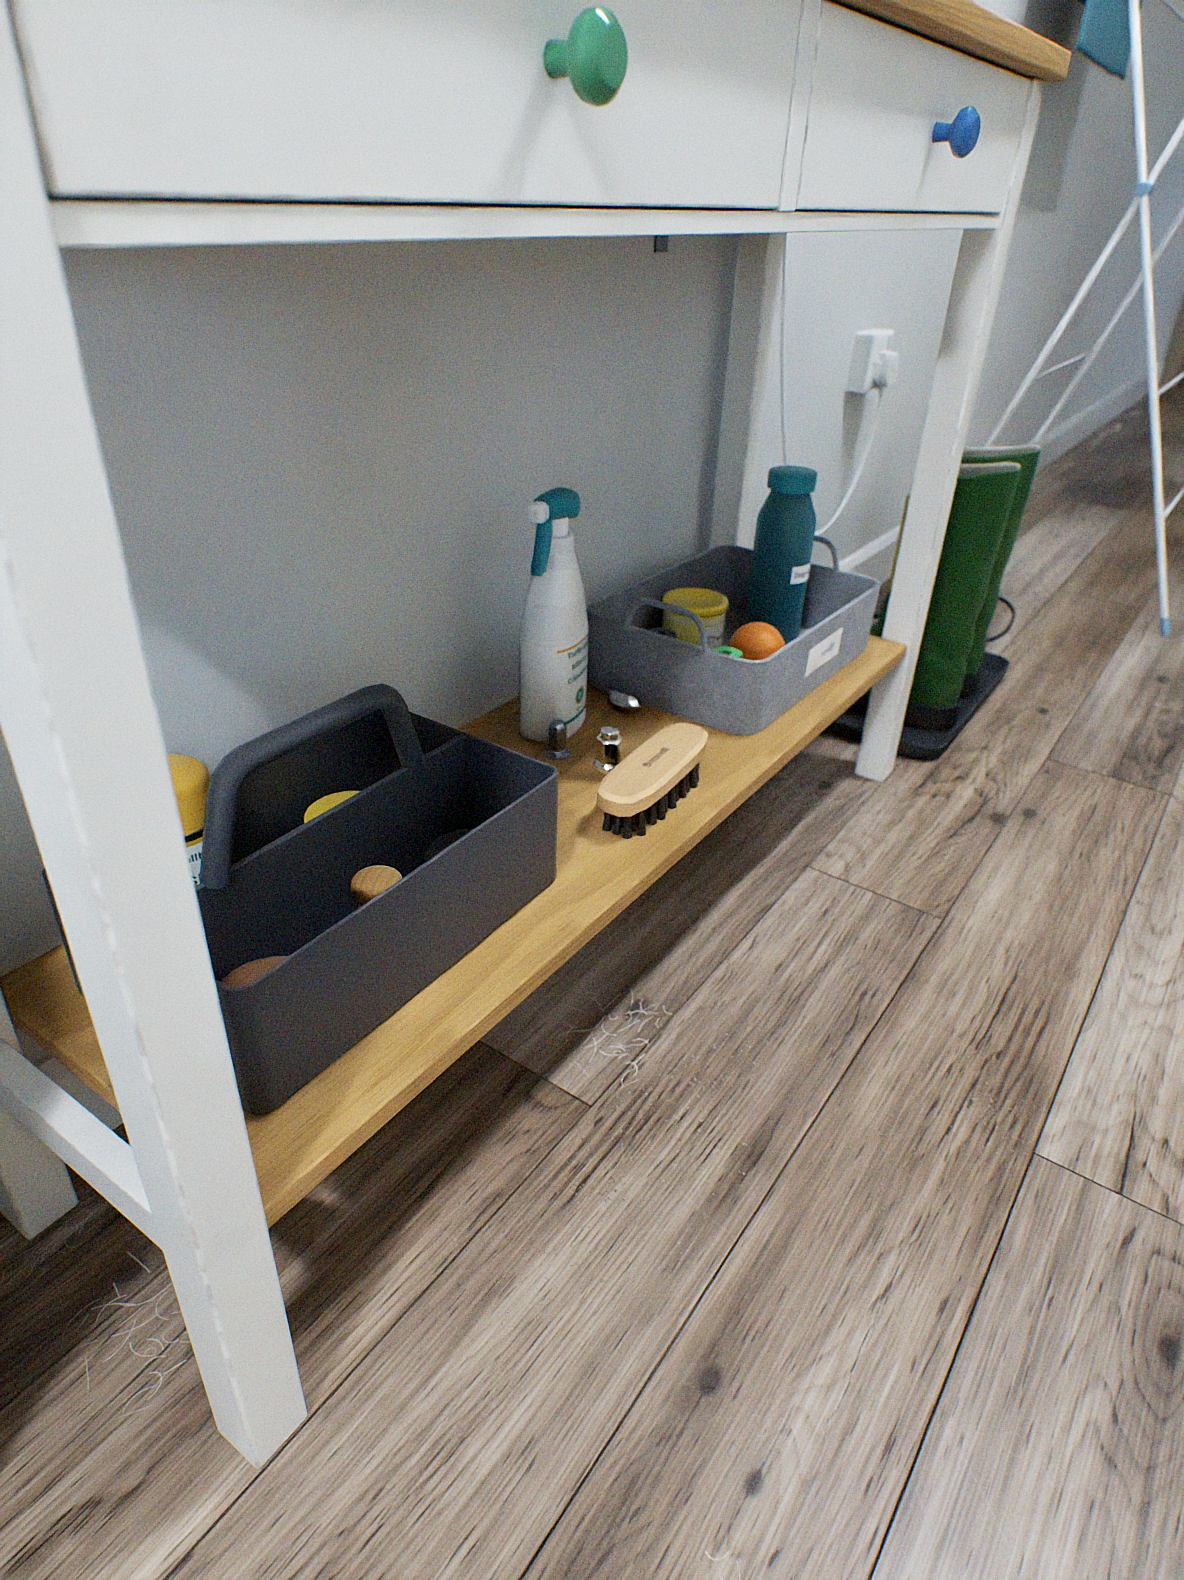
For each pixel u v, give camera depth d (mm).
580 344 999
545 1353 663
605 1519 582
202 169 319
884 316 1624
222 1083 461
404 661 936
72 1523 571
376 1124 589
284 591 792
